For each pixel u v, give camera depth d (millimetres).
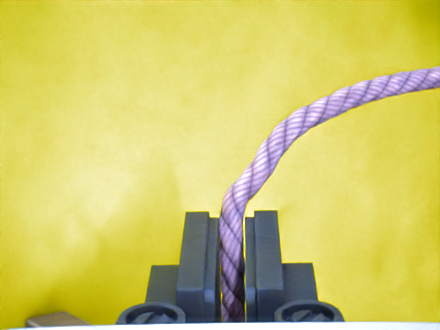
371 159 502
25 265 406
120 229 428
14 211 401
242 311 224
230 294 222
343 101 234
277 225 215
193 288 189
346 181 494
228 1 445
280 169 471
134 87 424
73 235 416
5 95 393
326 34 478
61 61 405
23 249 405
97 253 423
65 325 394
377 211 508
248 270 198
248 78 456
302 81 473
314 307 187
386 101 503
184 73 437
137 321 184
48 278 412
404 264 522
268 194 469
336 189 491
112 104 420
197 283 190
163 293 204
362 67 492
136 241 433
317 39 475
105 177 421
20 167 400
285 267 214
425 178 524
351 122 492
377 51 496
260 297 189
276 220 217
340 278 499
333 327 149
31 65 398
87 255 421
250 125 459
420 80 247
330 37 479
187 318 190
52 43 402
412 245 524
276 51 463
